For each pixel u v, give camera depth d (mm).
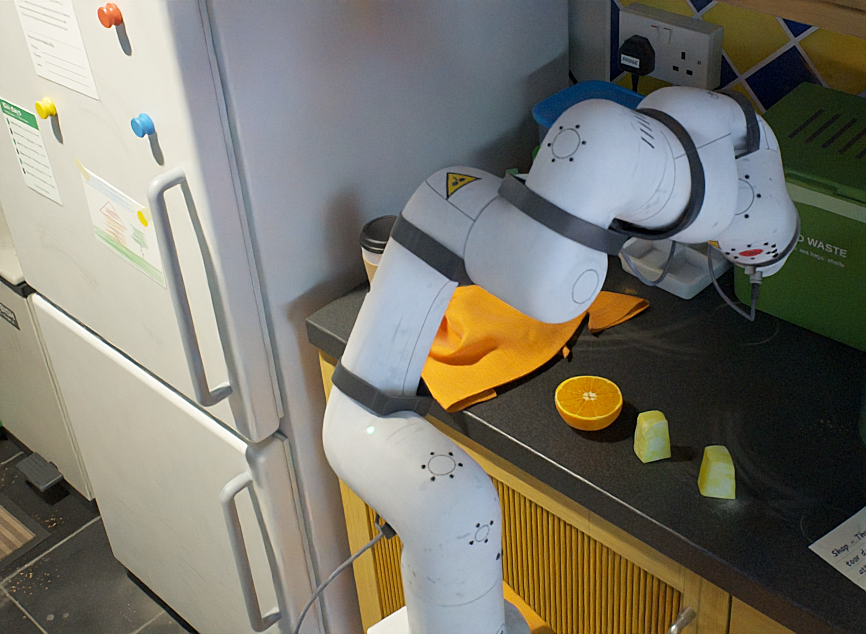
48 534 2415
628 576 1243
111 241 1575
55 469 2469
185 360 1583
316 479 1664
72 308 1798
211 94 1297
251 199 1393
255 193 1392
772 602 1073
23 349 2291
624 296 1423
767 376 1308
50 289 1829
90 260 1660
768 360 1331
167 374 1650
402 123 1541
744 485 1175
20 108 1588
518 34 1657
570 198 818
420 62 1526
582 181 816
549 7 1688
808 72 1518
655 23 1611
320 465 1660
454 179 899
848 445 1212
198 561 1916
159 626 2206
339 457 931
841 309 1318
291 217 1450
